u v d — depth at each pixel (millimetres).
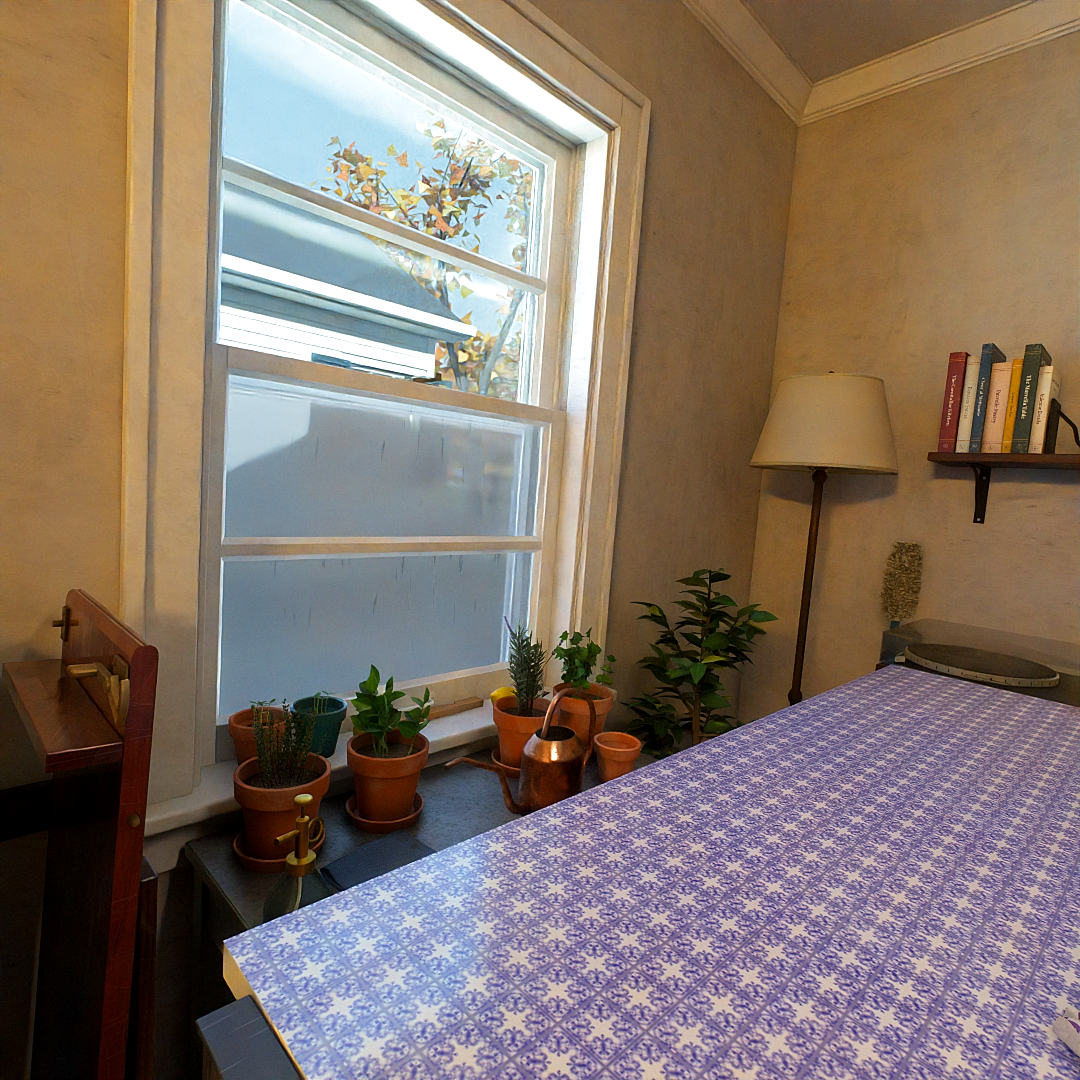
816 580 2019
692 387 1793
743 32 1705
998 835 632
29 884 841
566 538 1548
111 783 591
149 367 849
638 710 1641
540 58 1259
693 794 671
